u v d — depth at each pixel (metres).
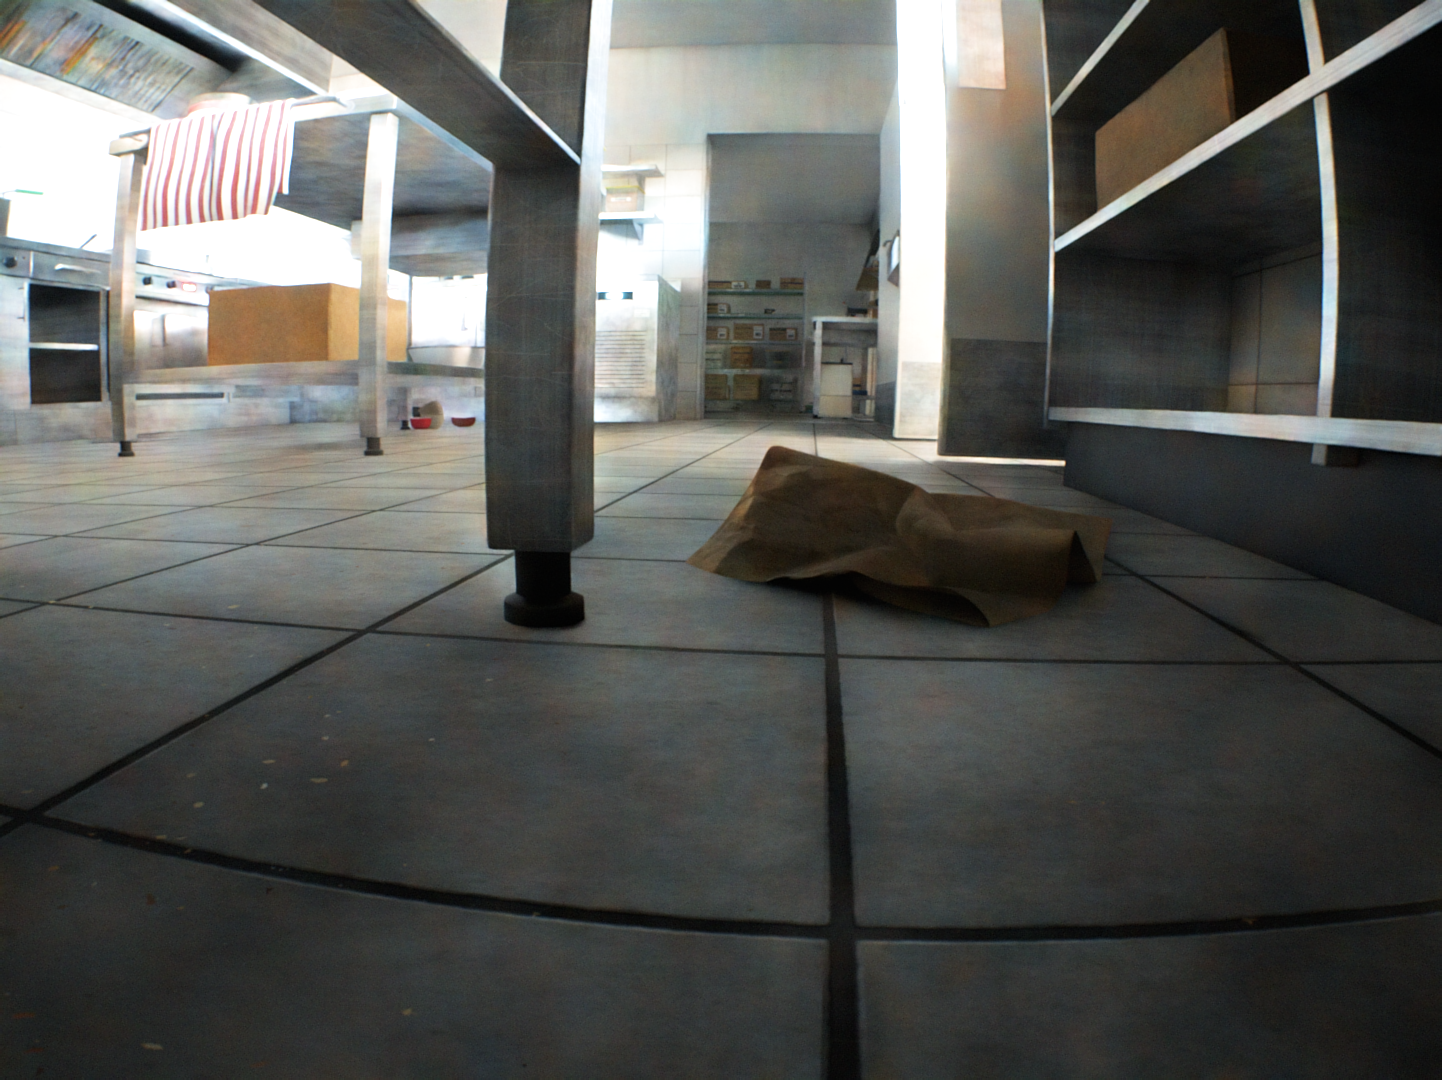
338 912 0.154
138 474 1.187
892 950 0.148
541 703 0.288
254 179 1.358
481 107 0.251
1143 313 1.089
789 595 0.461
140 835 0.175
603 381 4.005
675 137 4.295
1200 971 0.133
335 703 0.278
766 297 9.415
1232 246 0.919
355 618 0.391
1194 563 0.569
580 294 0.354
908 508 0.486
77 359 2.754
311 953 0.138
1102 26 0.980
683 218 4.413
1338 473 0.494
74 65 2.634
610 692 0.301
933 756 0.246
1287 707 0.276
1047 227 1.473
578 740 0.256
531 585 0.388
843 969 0.142
